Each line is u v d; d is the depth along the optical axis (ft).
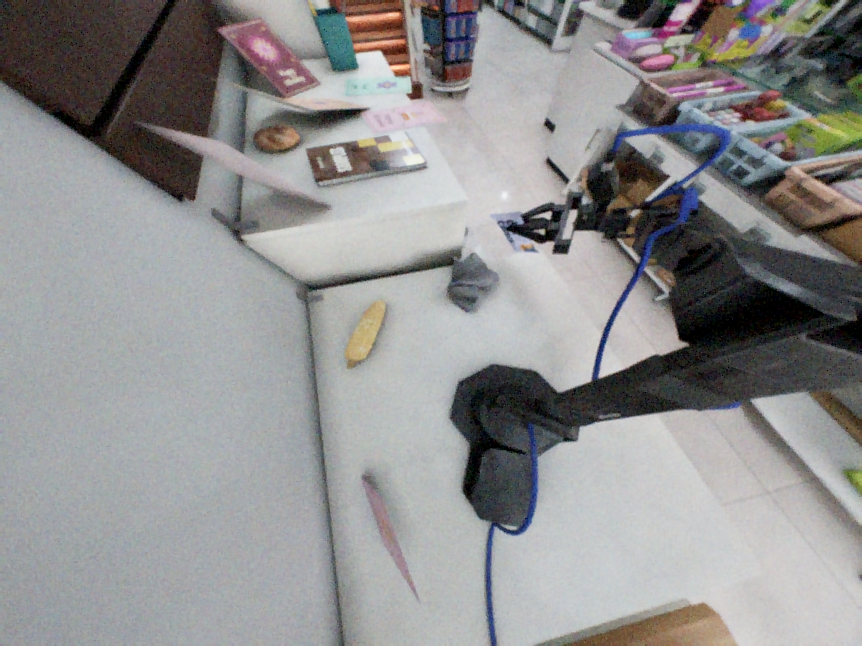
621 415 0.671
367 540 1.219
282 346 1.381
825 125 2.967
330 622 1.045
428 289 1.897
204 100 1.357
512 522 1.107
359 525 1.246
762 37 3.913
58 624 0.442
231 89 1.862
